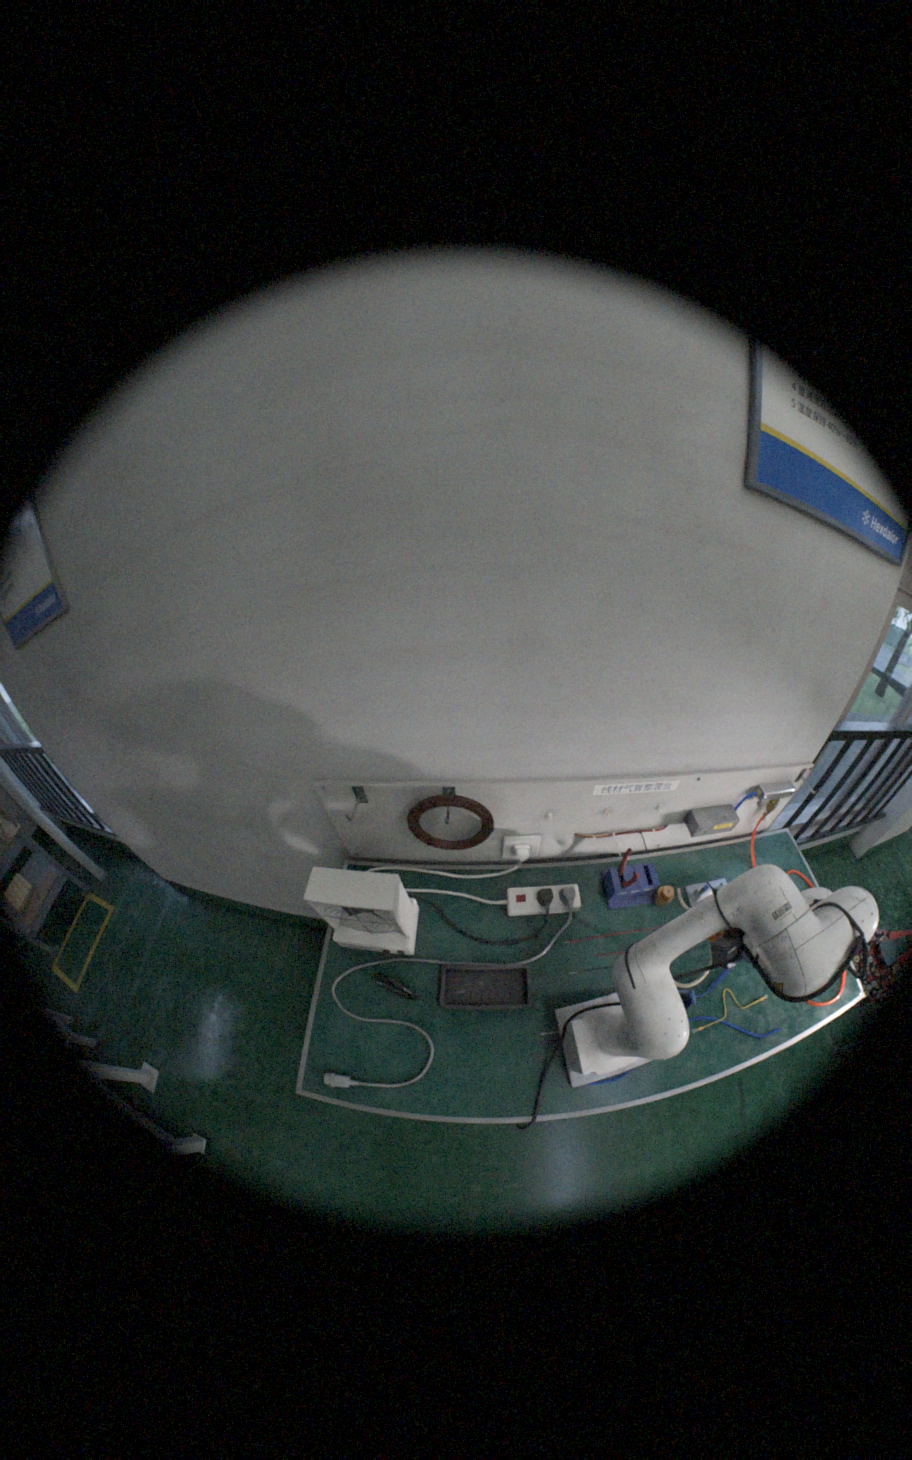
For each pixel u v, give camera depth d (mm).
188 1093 590
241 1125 555
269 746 590
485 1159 560
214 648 450
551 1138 603
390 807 669
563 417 247
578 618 417
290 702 522
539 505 324
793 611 350
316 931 1328
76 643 410
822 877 1147
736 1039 356
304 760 610
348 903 506
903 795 825
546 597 401
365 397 235
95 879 1347
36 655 411
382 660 471
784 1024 334
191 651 451
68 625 379
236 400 209
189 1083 629
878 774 726
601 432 252
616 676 470
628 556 352
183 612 403
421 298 147
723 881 650
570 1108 341
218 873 1072
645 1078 357
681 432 230
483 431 267
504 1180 485
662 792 619
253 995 1038
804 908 202
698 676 455
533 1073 408
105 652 435
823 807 845
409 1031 488
